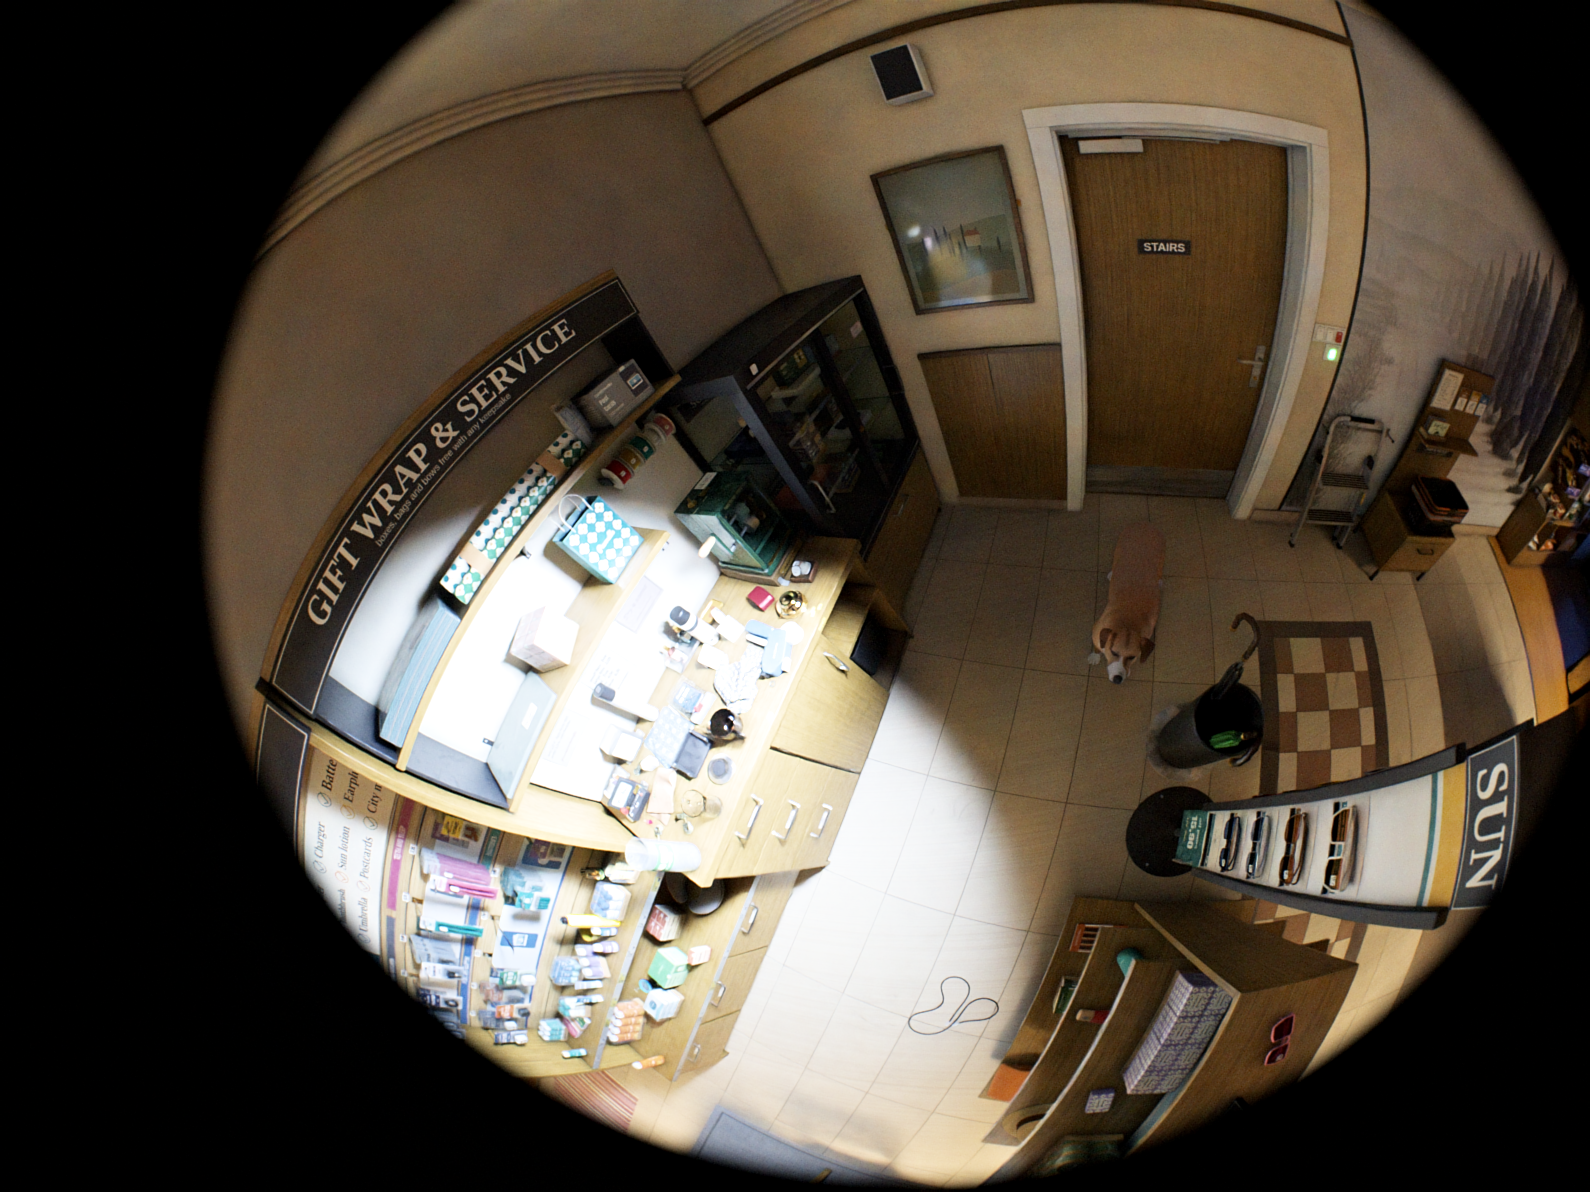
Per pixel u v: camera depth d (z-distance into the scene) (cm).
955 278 148.0
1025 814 134.0
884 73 77.4
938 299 158.1
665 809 86.2
